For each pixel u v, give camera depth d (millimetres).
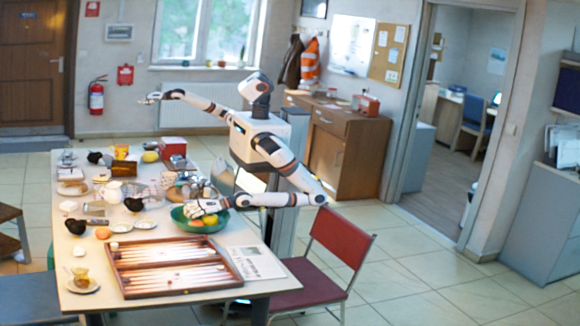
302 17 5487
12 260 2780
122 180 2565
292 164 2150
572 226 2781
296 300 2039
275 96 6071
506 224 3270
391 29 4040
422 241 3639
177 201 2328
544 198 2993
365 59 4434
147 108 5547
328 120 4268
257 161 2254
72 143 5207
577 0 2382
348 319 2606
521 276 3150
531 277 3073
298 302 2025
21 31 4779
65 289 1536
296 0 5588
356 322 2581
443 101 6334
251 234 2112
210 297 1615
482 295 2900
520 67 2887
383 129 4150
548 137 2988
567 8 2678
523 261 3150
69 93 5115
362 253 2050
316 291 2122
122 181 2458
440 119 6418
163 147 3015
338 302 2129
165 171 2548
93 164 2757
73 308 1438
